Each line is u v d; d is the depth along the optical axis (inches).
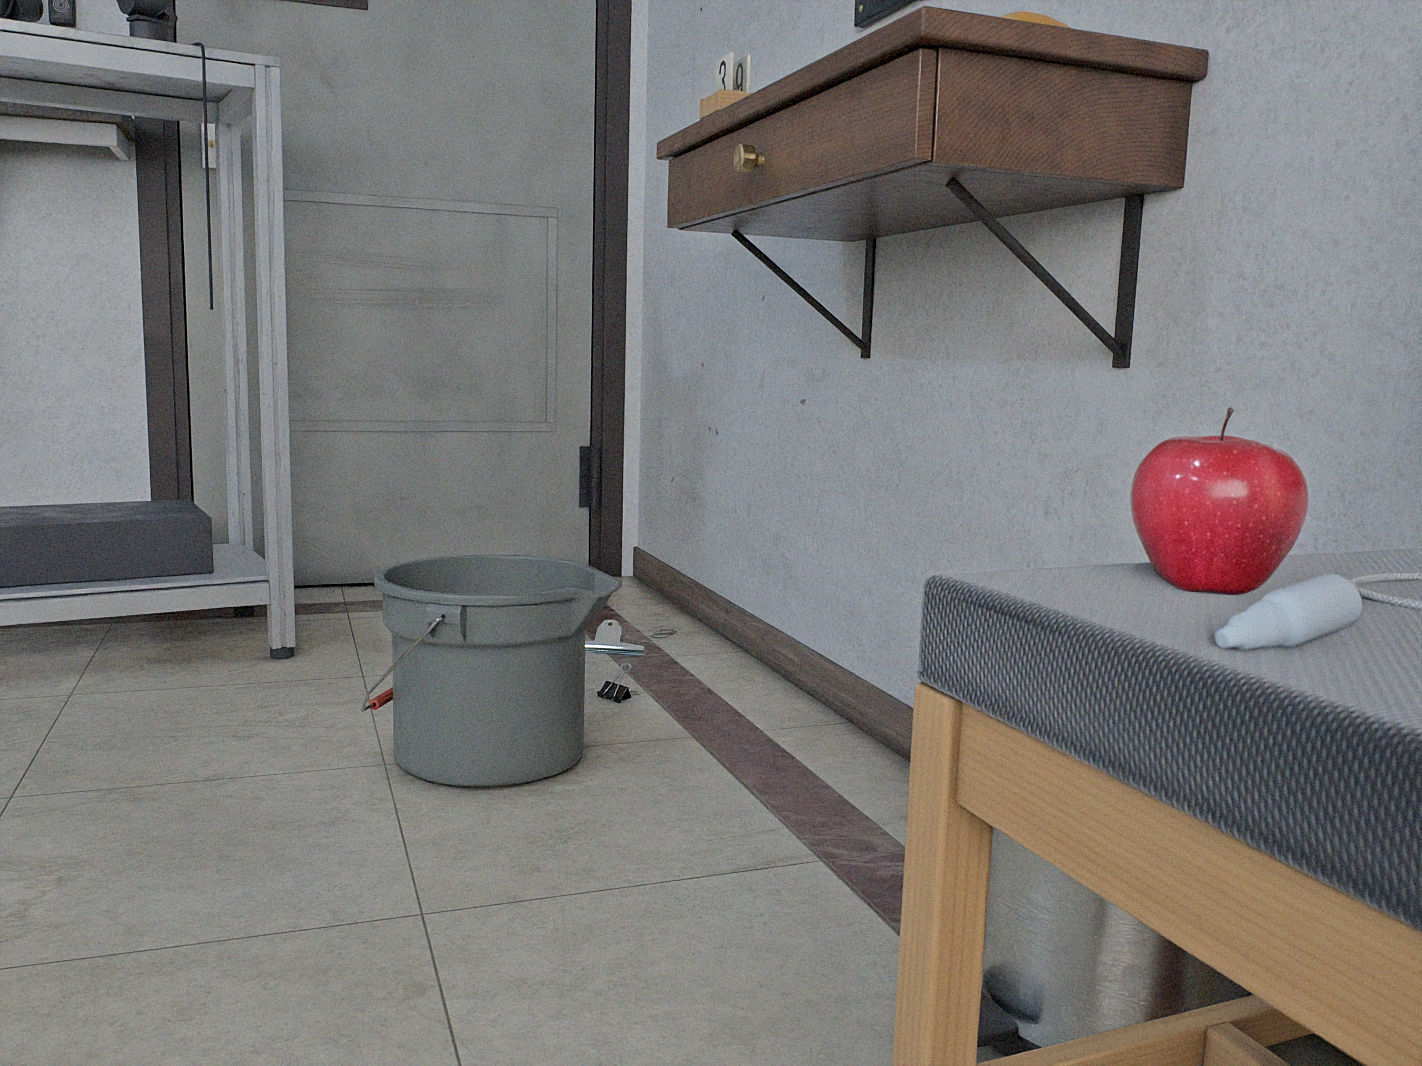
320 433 103.71
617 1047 37.64
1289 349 40.18
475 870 50.03
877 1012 40.11
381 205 102.32
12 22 67.95
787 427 80.52
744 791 60.01
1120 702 18.05
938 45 40.11
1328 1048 38.60
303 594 102.86
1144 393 47.07
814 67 46.72
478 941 44.07
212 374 99.87
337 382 103.52
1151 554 22.20
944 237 60.87
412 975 41.53
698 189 61.35
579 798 58.40
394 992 40.40
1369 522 37.38
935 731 23.10
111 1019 38.16
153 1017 38.37
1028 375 54.38
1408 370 35.90
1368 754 14.14
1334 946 14.99
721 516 93.17
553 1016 39.28
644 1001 40.36
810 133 48.35
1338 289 38.22
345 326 103.00
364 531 106.39
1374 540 37.22
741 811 57.38
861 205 53.12
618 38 106.81
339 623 92.77
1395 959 14.18
